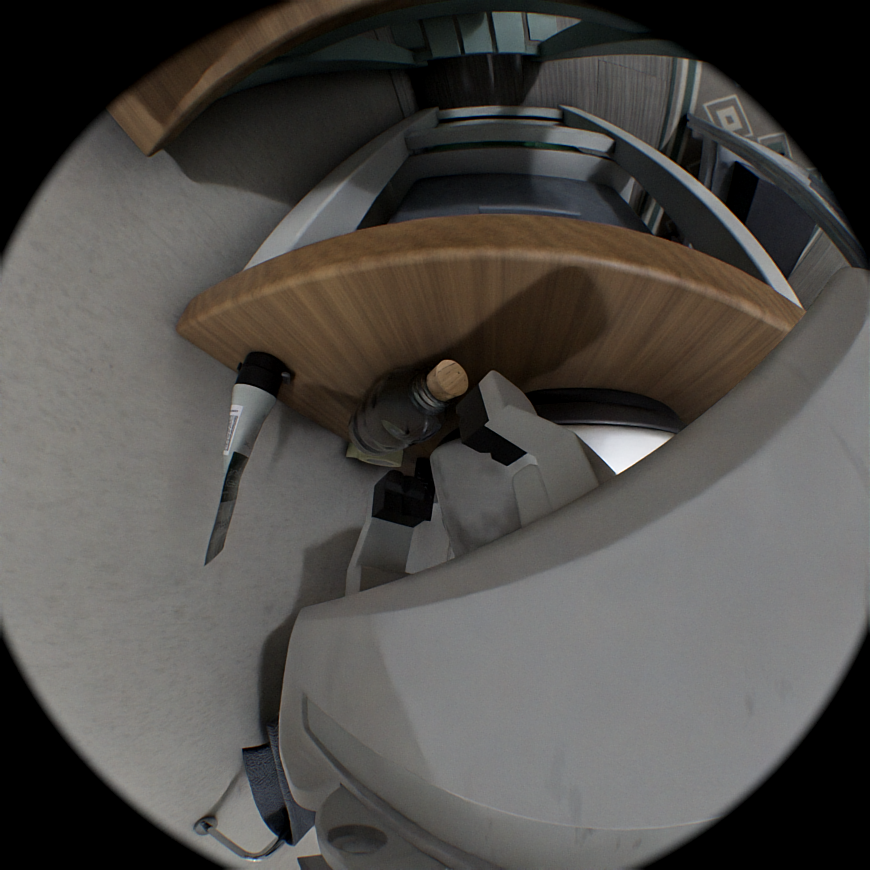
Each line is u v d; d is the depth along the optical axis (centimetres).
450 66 18.4
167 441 11.1
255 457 18.9
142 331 8.3
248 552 17.8
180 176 5.9
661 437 9.0
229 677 12.8
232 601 15.4
